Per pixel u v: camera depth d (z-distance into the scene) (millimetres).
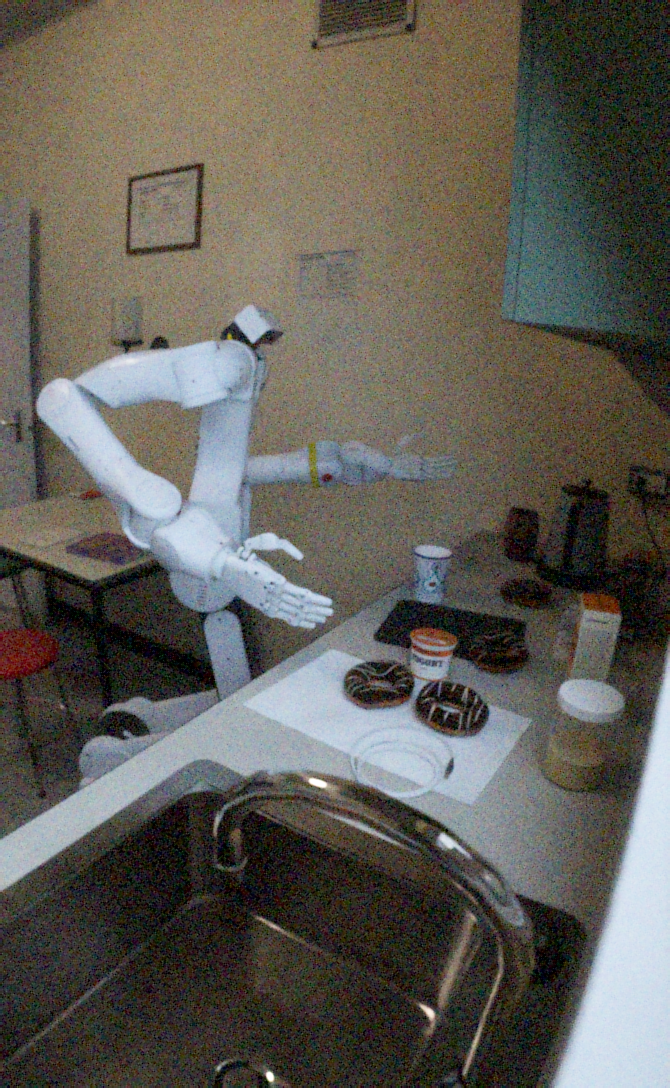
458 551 1672
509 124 1537
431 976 618
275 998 625
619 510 1674
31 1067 506
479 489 1873
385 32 1608
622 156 630
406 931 624
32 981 537
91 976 608
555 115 653
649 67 582
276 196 1960
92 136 2306
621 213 650
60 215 2508
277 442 2207
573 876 622
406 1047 575
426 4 1535
